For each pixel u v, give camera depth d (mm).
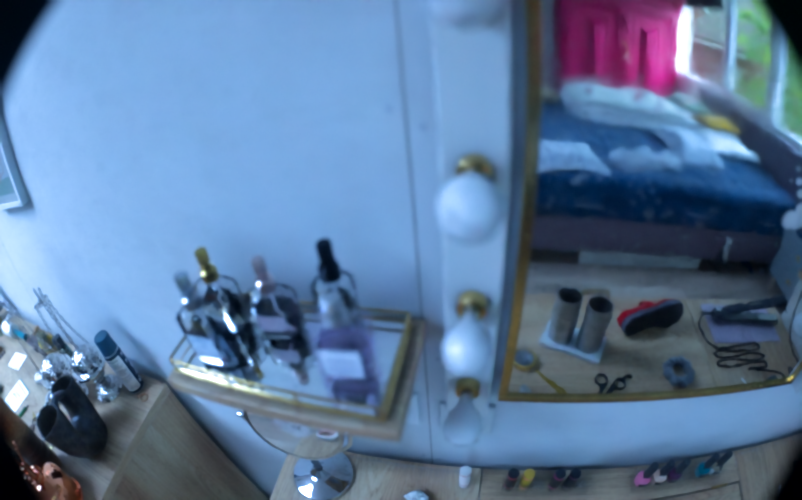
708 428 501
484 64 251
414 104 308
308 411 352
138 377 678
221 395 368
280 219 404
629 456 577
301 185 374
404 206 367
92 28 288
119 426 599
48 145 406
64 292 655
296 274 446
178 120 352
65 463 495
